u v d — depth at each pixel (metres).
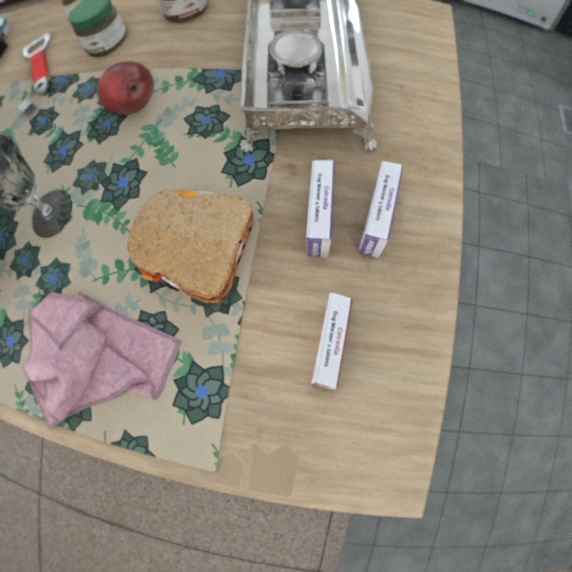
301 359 0.432
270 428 0.418
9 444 1.248
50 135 0.503
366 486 0.402
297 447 0.413
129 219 0.469
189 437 0.418
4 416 0.428
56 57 0.541
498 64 1.489
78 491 1.211
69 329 0.418
